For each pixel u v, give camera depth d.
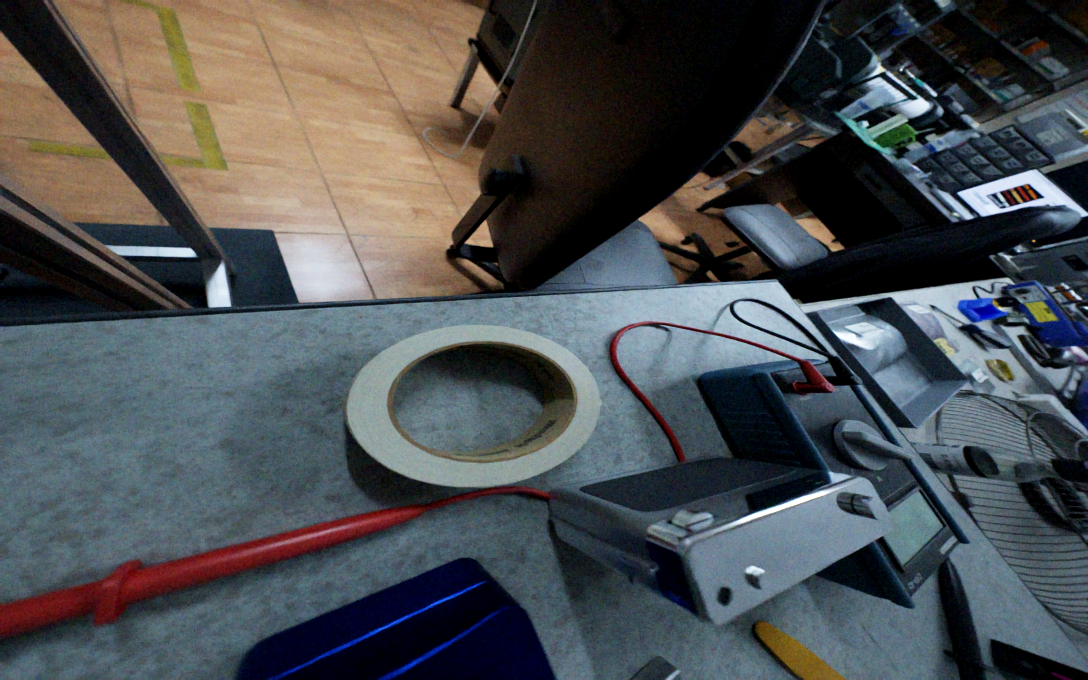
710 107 0.236
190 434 0.112
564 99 0.358
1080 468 0.273
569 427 0.143
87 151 0.856
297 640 0.093
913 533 0.174
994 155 1.423
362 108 1.332
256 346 0.131
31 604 0.079
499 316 0.184
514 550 0.134
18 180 0.771
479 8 2.212
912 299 0.645
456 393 0.154
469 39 1.248
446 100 1.584
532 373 0.175
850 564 0.163
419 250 1.124
